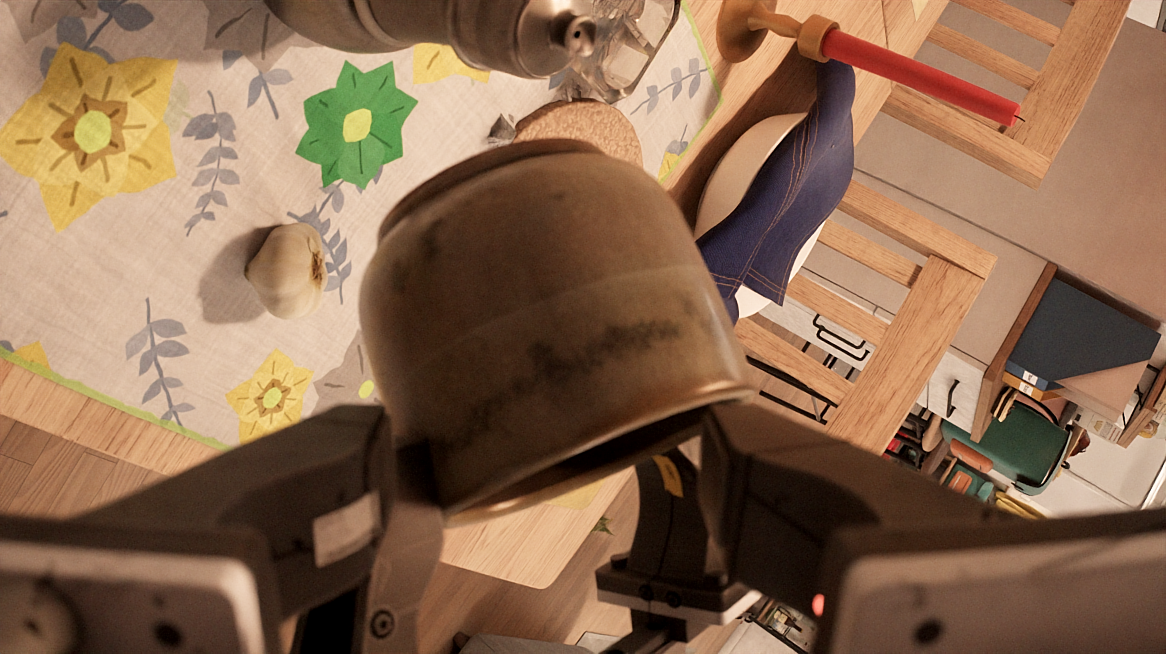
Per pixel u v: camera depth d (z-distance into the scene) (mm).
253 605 72
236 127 381
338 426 131
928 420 2559
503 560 798
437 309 170
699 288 182
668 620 247
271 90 386
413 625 165
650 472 258
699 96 668
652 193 188
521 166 179
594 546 2955
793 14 721
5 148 300
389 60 430
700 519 250
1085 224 1937
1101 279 1876
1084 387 1836
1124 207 1912
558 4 271
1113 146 1975
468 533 725
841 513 111
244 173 397
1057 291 1926
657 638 241
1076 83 1089
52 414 373
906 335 1053
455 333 168
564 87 536
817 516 115
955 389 2158
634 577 254
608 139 587
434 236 174
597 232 172
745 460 123
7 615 61
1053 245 1950
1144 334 1808
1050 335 1897
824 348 2639
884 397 1040
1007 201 2034
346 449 122
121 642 69
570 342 163
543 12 269
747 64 702
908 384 1034
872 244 1105
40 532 73
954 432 2497
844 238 1118
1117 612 72
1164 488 4807
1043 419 2389
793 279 1122
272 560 113
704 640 4987
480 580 2439
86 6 299
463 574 2345
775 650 5376
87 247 350
